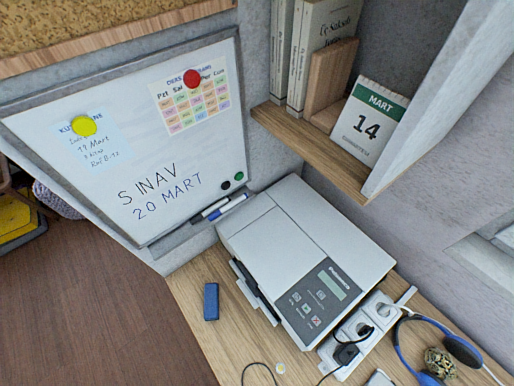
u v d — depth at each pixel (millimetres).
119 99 338
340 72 438
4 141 297
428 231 598
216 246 839
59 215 1833
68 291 1500
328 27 379
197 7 319
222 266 797
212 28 362
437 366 591
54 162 340
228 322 700
